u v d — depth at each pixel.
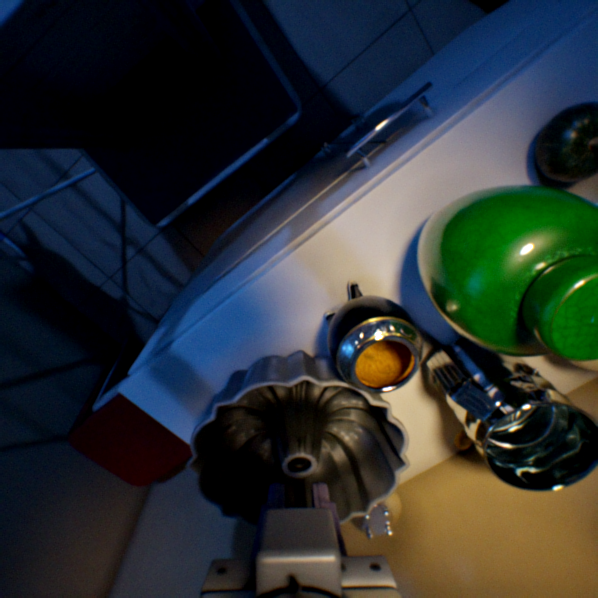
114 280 1.277
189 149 0.908
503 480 0.368
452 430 0.525
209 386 0.467
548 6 0.455
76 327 1.264
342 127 1.107
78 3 0.532
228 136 0.900
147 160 0.913
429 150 0.359
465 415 0.394
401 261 0.408
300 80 1.048
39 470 0.888
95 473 0.997
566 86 0.342
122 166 0.916
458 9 0.997
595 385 0.490
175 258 1.255
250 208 1.197
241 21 0.802
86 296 1.297
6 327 1.049
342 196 0.421
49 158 1.099
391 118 0.420
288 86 0.862
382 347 0.390
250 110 0.878
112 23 0.628
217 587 0.139
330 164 0.690
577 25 0.335
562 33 0.341
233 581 0.142
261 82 0.854
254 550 0.178
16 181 1.122
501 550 0.423
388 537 0.519
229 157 0.921
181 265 1.267
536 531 0.415
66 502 0.893
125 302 1.315
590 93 0.345
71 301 1.302
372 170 0.420
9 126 0.474
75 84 0.716
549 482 0.371
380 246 0.399
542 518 0.420
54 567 0.795
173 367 0.452
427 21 1.004
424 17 1.000
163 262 1.259
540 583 0.381
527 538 0.415
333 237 0.392
